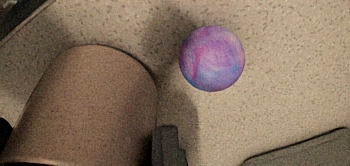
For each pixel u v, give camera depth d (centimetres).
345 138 21.4
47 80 9.0
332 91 17.6
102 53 10.8
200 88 11.0
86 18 10.8
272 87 16.3
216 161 24.1
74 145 6.8
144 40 12.3
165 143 8.2
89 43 11.9
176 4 11.0
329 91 17.6
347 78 16.7
